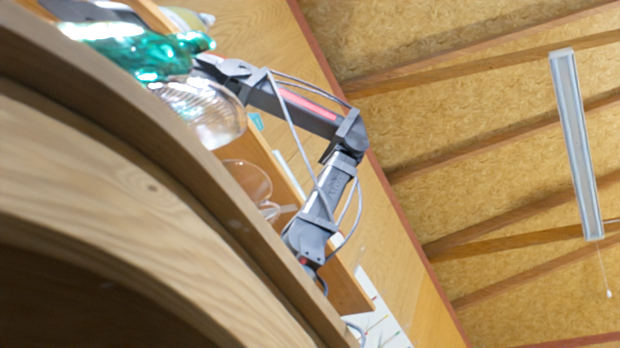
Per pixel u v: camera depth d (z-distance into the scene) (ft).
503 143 7.603
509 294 9.975
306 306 1.699
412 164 7.557
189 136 1.292
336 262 4.182
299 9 5.492
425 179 7.787
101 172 1.205
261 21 4.693
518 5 6.800
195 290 1.337
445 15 6.520
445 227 8.454
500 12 6.762
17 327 1.605
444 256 8.205
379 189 6.754
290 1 5.325
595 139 8.593
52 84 1.166
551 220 9.278
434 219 8.277
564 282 10.394
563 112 6.312
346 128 2.733
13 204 1.112
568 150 6.745
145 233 1.249
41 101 1.174
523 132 7.686
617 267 10.765
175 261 1.299
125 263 1.220
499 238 8.292
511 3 6.750
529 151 8.222
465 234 8.453
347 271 4.262
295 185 3.925
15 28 1.106
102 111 1.205
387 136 7.159
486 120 7.602
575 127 6.537
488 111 7.529
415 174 7.340
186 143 1.279
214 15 4.086
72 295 1.562
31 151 1.142
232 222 1.441
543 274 9.585
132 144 1.261
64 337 1.658
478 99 7.358
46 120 1.169
